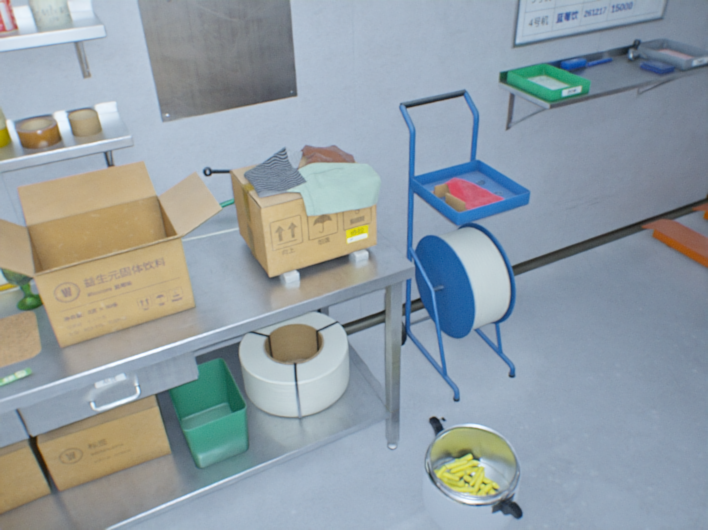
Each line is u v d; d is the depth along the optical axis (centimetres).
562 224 315.4
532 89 238.0
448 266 230.6
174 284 161.3
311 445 204.3
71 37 156.9
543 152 283.6
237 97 203.9
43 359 152.4
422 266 241.1
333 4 204.6
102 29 159.2
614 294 297.9
